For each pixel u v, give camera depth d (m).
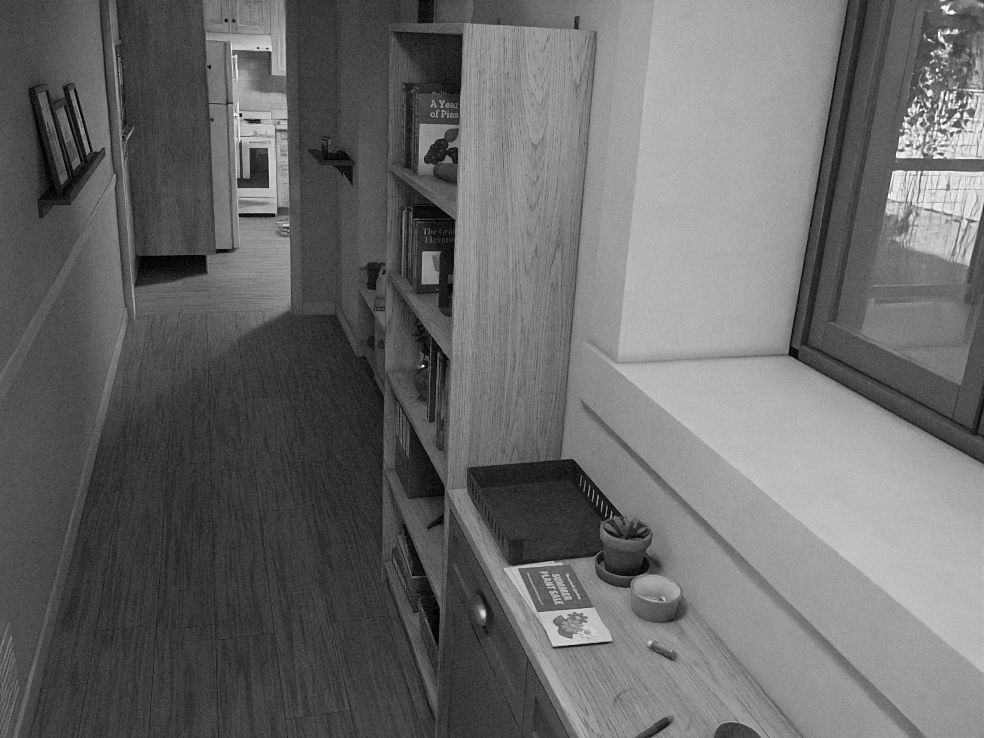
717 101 1.806
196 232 6.994
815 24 1.809
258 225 8.965
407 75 2.675
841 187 1.883
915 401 1.722
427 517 2.792
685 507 1.691
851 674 1.261
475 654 1.896
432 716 2.609
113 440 4.214
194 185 6.877
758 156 1.871
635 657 1.527
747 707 1.424
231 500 3.738
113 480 3.848
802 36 1.810
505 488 2.070
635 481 1.889
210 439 4.278
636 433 1.828
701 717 1.397
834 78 1.860
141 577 3.188
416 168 2.538
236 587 3.160
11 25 2.758
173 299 6.415
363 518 3.654
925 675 1.099
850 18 1.811
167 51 6.524
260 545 3.424
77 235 3.916
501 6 2.574
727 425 1.648
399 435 2.983
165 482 3.855
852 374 1.856
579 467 2.067
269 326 5.946
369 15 4.861
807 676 1.357
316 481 3.934
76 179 3.453
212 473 3.955
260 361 5.313
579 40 1.954
